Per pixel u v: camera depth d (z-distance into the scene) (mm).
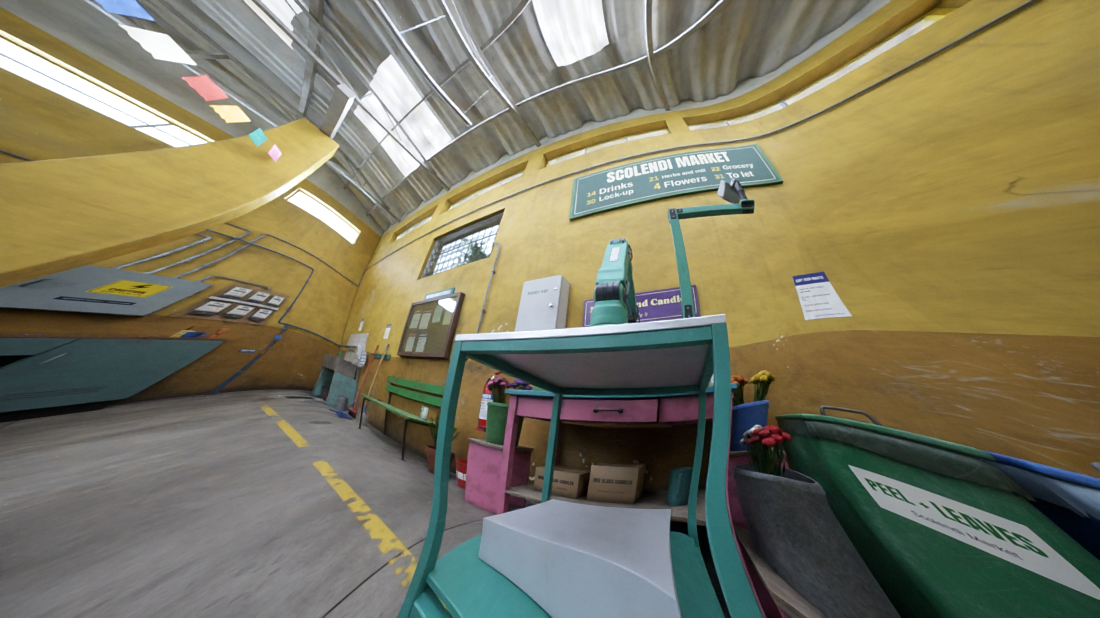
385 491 989
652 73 2500
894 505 661
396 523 773
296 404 2536
